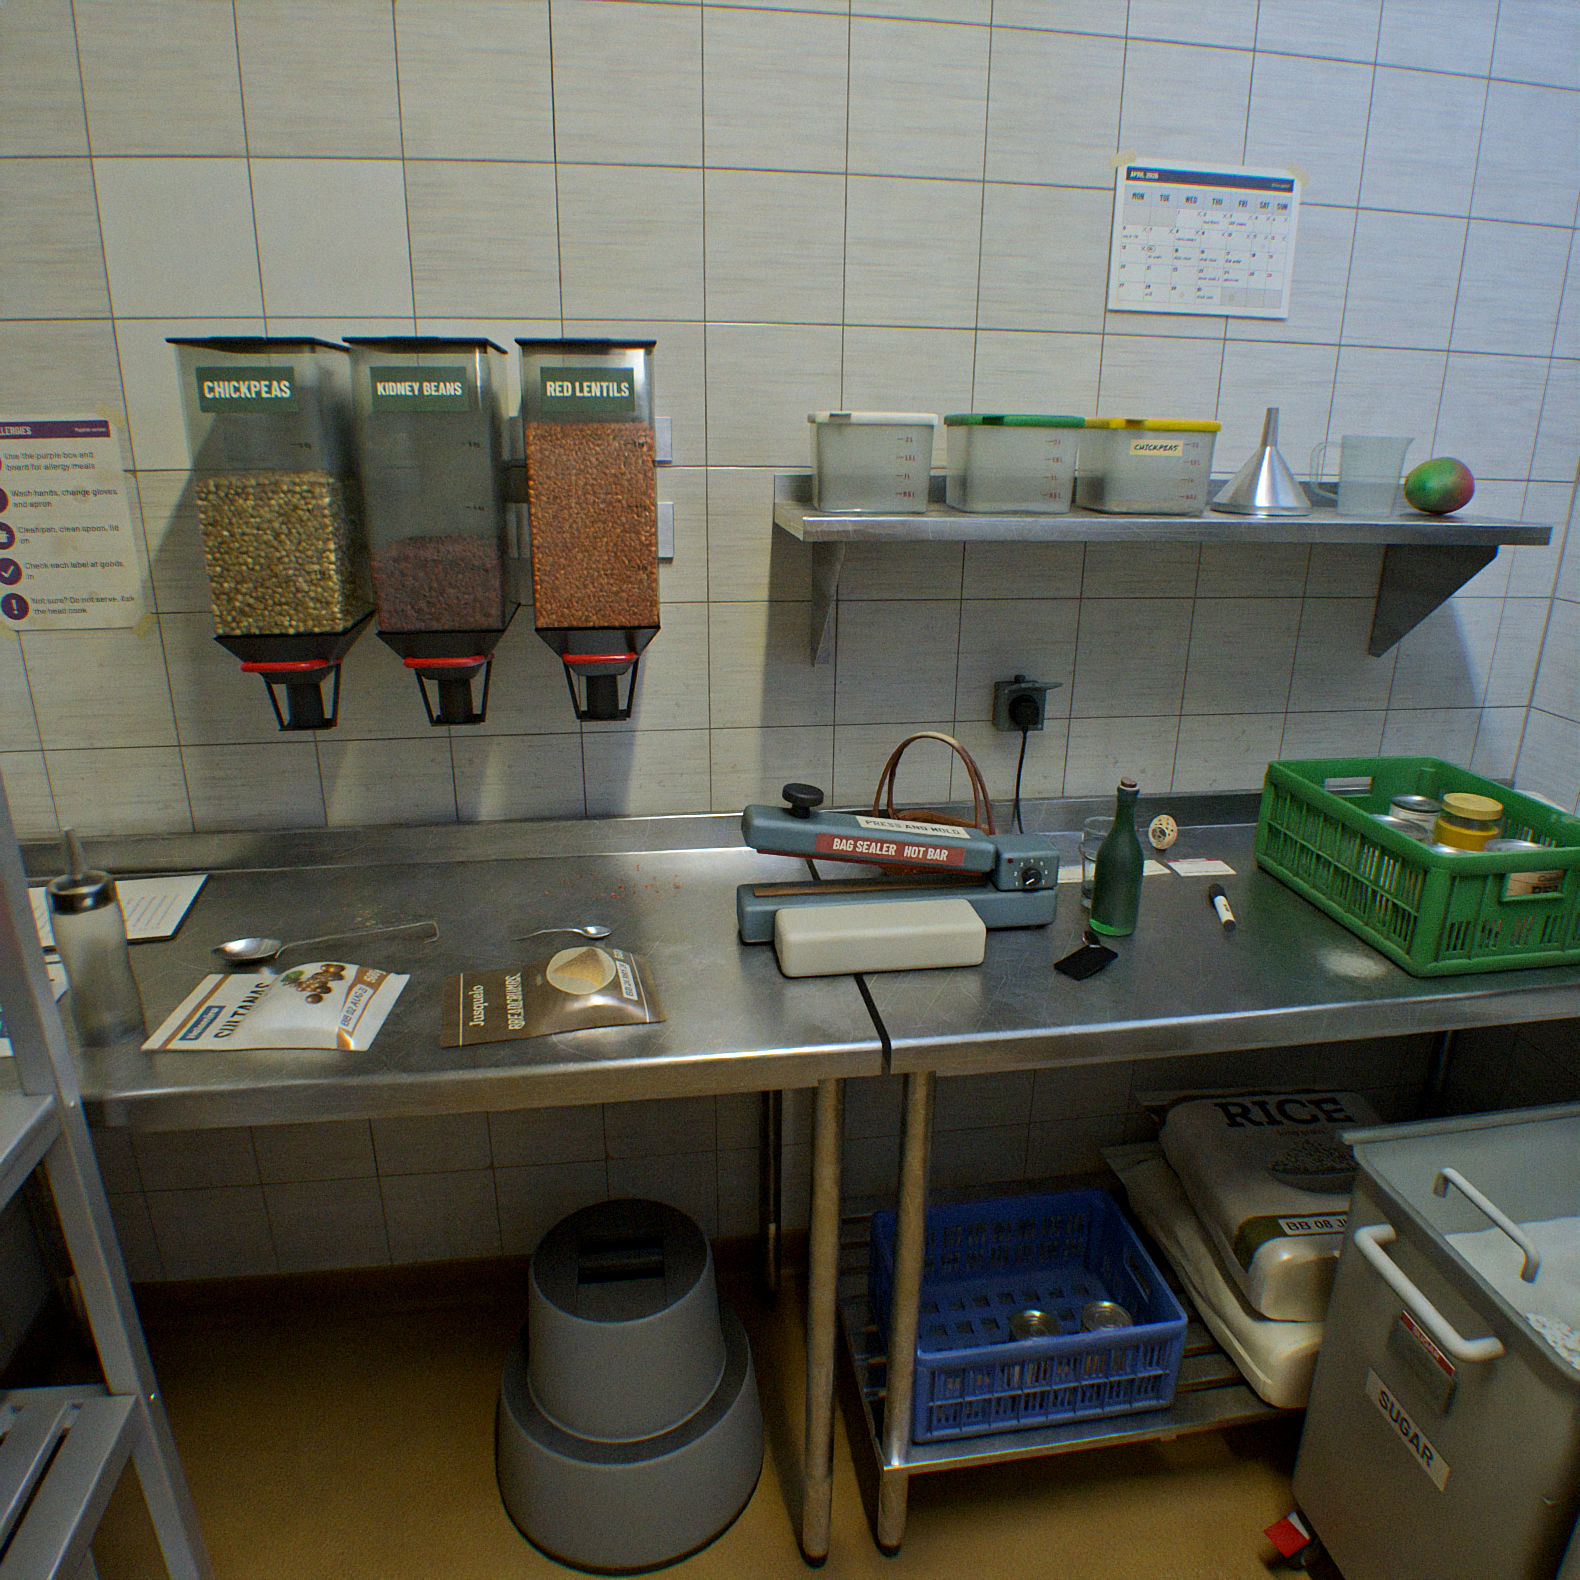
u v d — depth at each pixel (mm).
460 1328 1939
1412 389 1720
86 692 1562
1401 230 1635
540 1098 1166
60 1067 1028
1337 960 1406
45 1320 1833
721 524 1627
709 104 1442
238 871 1640
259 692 1601
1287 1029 1291
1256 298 1632
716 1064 1185
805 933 1335
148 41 1318
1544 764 1916
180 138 1359
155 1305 1909
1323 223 1614
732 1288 2046
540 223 1459
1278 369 1677
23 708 1555
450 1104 1152
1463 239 1653
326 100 1372
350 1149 1871
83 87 1323
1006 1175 2106
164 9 1310
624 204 1467
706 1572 1518
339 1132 1857
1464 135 1601
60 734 1575
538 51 1391
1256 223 1597
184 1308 1920
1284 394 1691
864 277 1544
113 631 1542
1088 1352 1494
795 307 1544
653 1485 1482
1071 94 1505
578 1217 1653
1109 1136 2114
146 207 1378
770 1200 1929
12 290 1384
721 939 1449
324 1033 1182
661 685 1692
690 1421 1535
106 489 1478
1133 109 1523
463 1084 1147
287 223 1411
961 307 1577
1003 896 1459
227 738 1616
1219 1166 1707
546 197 1450
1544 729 1913
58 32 1299
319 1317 1949
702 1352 1549
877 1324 1688
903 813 1724
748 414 1581
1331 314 1661
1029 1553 1548
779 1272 1995
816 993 1315
